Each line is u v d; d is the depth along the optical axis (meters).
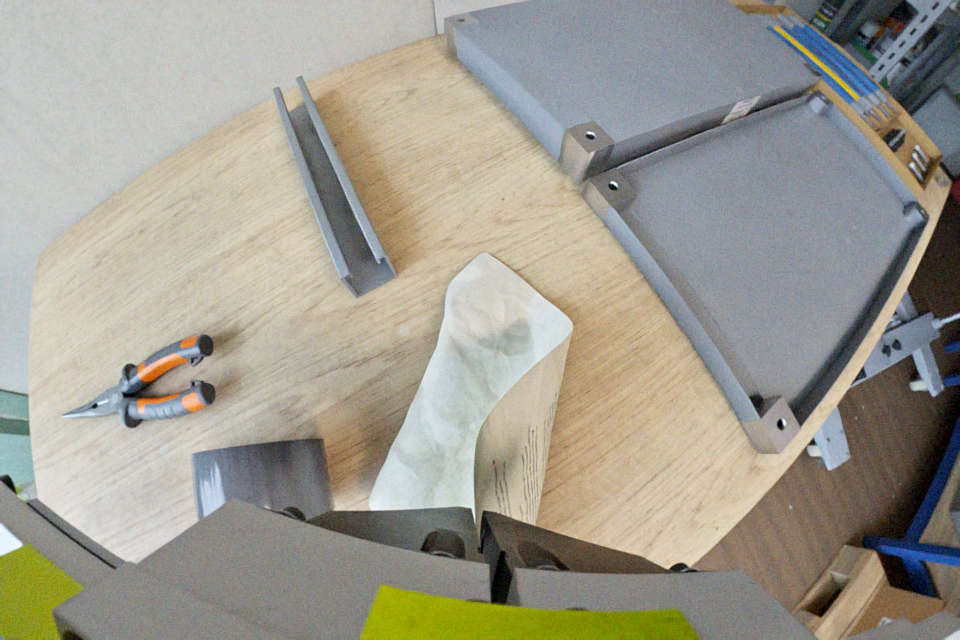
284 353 0.273
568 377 0.272
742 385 0.268
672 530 0.229
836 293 0.303
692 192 0.340
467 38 0.356
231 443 0.245
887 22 0.882
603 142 0.296
